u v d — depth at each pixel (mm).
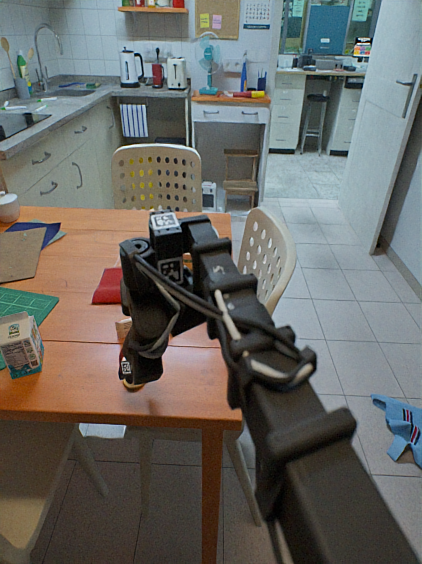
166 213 361
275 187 3573
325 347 1774
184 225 374
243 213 3007
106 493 1187
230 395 234
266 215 972
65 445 848
